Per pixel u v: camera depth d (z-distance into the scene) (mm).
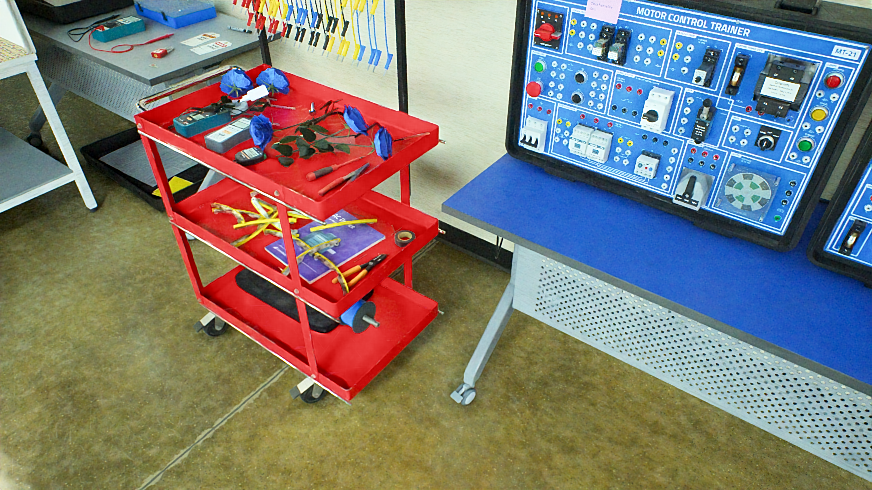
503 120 2045
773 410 1365
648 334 1471
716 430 1839
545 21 1382
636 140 1406
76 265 2412
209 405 1892
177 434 1809
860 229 1193
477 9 1884
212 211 1877
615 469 1733
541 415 1875
